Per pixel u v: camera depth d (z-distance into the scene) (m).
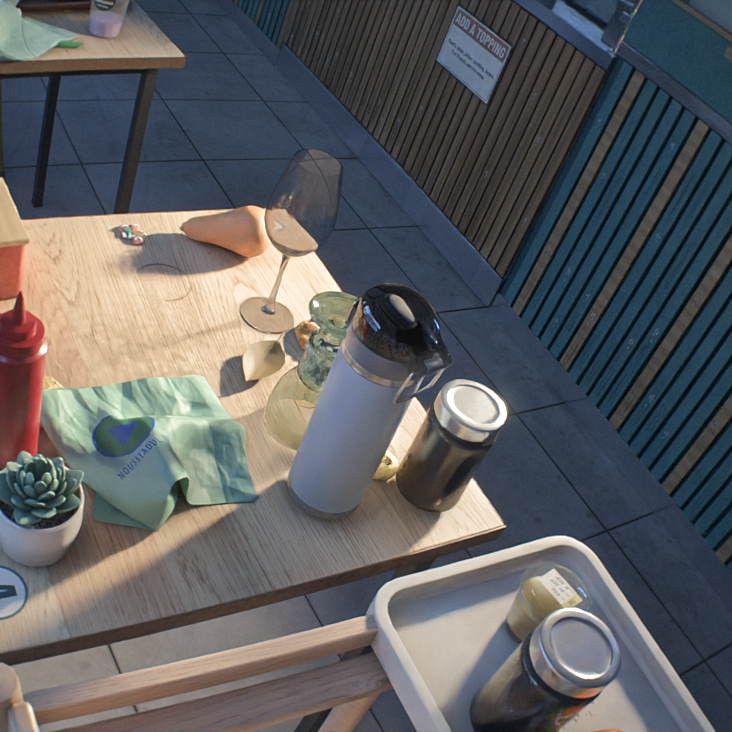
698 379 2.017
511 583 0.859
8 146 2.500
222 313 1.098
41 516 0.707
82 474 0.758
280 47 3.405
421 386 2.270
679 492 2.095
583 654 0.642
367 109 2.975
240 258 1.194
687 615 1.949
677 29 1.917
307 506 0.888
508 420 2.277
